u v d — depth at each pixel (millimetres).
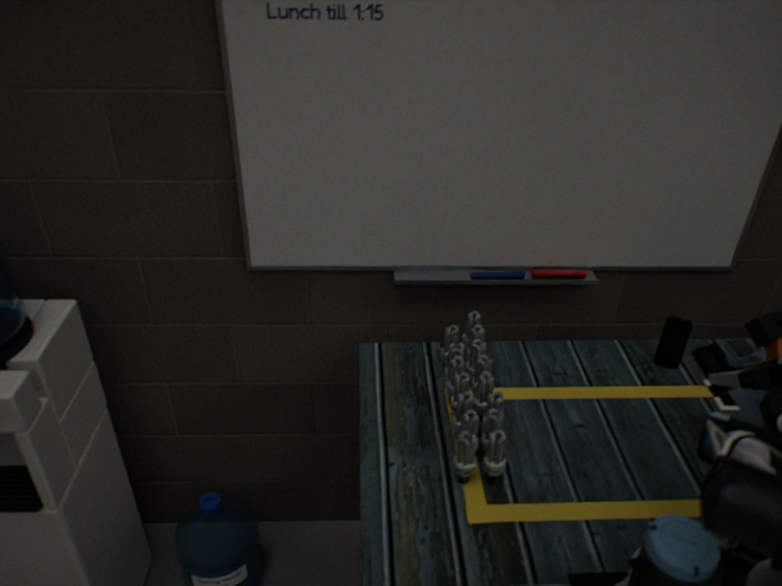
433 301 1676
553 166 1467
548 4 1277
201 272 1605
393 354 1509
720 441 727
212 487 2044
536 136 1426
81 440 1511
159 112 1382
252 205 1496
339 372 1799
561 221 1545
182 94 1363
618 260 1611
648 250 1598
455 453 1258
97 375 1601
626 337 1763
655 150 1453
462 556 1070
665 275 1655
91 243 1551
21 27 1280
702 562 809
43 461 1333
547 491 1186
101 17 1275
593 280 1567
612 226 1557
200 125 1401
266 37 1294
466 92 1368
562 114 1401
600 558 1072
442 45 1313
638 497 1179
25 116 1378
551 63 1340
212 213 1517
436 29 1296
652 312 1719
